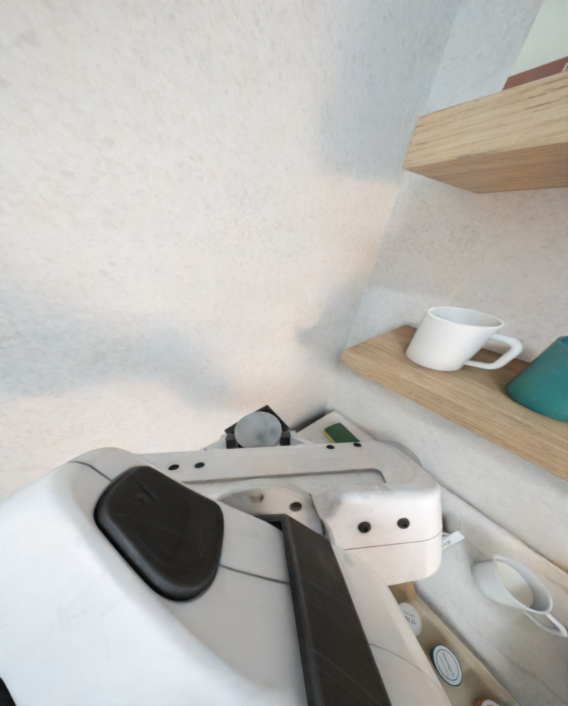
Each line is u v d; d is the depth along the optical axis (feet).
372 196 1.089
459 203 1.012
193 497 0.185
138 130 0.532
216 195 0.705
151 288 0.757
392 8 0.679
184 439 1.390
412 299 1.360
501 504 1.507
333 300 1.427
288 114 0.687
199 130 0.593
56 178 0.504
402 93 0.861
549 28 0.483
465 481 1.647
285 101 0.663
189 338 0.966
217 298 0.928
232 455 0.481
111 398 0.920
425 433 1.734
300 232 0.971
